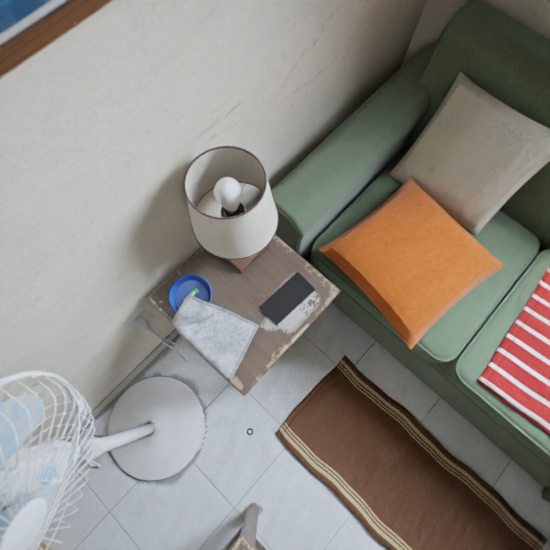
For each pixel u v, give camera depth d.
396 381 1.459
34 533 0.500
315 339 1.512
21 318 0.705
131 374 1.413
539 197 1.124
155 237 0.878
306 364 1.482
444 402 1.434
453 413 1.422
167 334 1.441
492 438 1.259
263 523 1.316
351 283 1.145
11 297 0.646
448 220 1.071
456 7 1.101
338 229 1.194
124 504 1.338
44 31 0.383
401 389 1.450
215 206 1.007
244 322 0.978
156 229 0.857
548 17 0.963
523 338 1.069
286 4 0.672
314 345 1.504
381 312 1.118
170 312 0.992
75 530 1.314
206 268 1.029
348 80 1.108
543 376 1.034
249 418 1.422
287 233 1.118
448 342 1.078
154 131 0.637
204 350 0.956
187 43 0.563
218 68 0.651
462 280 1.017
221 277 1.021
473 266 1.027
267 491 1.347
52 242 0.631
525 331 1.075
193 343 0.963
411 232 1.046
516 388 1.028
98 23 0.442
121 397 1.434
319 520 1.317
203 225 0.738
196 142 0.748
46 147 0.501
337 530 1.308
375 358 1.487
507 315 1.104
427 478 1.350
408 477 1.351
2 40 0.370
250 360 0.952
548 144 0.960
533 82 0.946
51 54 0.426
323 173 1.049
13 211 0.530
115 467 1.375
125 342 1.175
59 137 0.506
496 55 0.965
